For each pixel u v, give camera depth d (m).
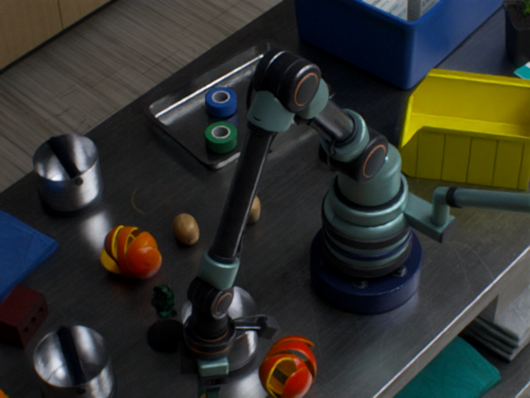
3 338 1.889
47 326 1.913
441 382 2.530
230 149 2.165
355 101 2.254
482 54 2.339
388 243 1.831
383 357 1.856
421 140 2.053
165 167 2.149
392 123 2.211
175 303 1.940
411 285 1.913
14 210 2.088
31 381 1.840
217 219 2.061
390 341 1.877
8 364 1.863
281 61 1.488
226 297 1.597
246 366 1.836
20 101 3.642
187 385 1.830
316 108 1.543
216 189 2.109
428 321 1.901
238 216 1.551
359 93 2.269
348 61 2.320
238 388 1.824
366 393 1.812
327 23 2.289
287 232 2.037
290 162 2.149
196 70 2.326
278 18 2.429
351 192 1.794
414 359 1.852
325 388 1.820
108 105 3.617
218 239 1.570
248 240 2.027
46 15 3.638
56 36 3.833
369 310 1.906
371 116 2.225
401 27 2.149
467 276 1.961
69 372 1.747
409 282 1.900
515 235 2.018
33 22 3.612
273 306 1.931
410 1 2.307
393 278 1.902
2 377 1.846
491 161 2.056
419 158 2.083
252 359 1.839
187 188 2.113
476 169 2.076
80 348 1.838
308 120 1.586
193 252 2.012
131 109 2.256
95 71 3.726
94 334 1.801
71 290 1.963
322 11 2.276
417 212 1.833
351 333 1.890
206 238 2.033
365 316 1.912
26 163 3.459
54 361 1.834
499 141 2.021
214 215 2.068
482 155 2.051
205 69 2.281
